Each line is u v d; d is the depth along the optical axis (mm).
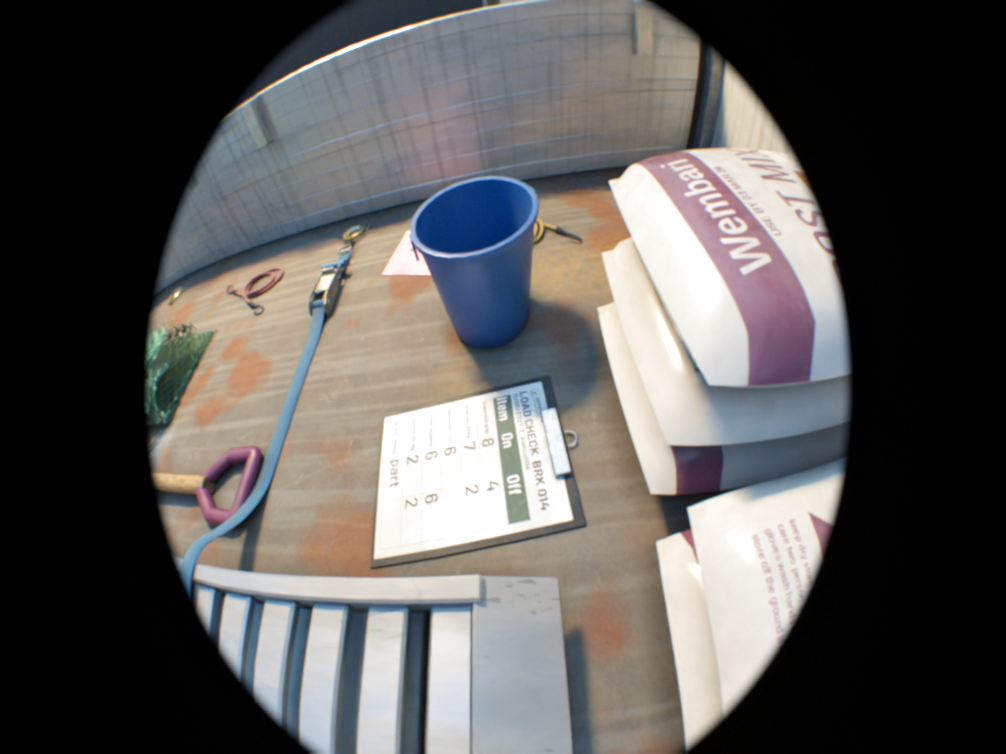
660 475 381
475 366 603
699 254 255
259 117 754
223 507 521
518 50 725
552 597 334
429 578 325
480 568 418
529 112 831
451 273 483
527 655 298
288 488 524
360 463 530
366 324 718
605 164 930
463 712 266
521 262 504
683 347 324
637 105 811
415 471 503
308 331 742
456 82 774
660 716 301
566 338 606
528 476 471
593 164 931
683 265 267
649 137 871
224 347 777
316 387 639
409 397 588
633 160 919
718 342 230
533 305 667
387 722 267
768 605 196
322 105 781
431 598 313
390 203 998
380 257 860
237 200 935
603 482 454
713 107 764
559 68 754
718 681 246
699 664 268
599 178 917
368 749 254
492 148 898
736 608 214
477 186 579
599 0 631
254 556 466
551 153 911
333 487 513
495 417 533
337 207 994
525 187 529
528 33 697
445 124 847
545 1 642
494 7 653
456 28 684
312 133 830
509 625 308
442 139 873
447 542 439
